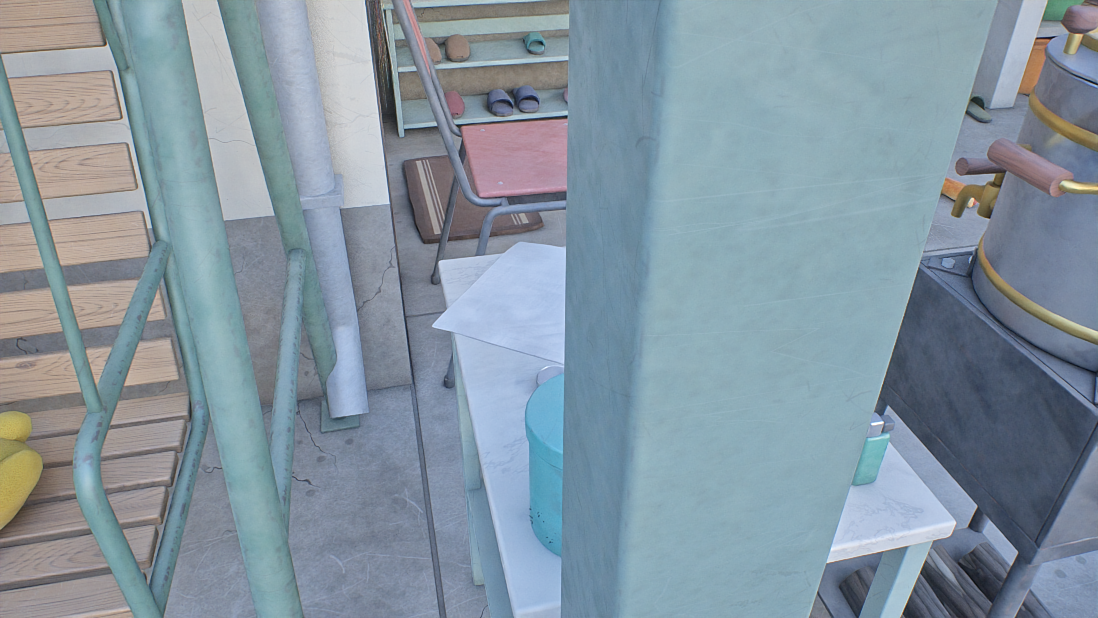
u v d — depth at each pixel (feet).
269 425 5.356
